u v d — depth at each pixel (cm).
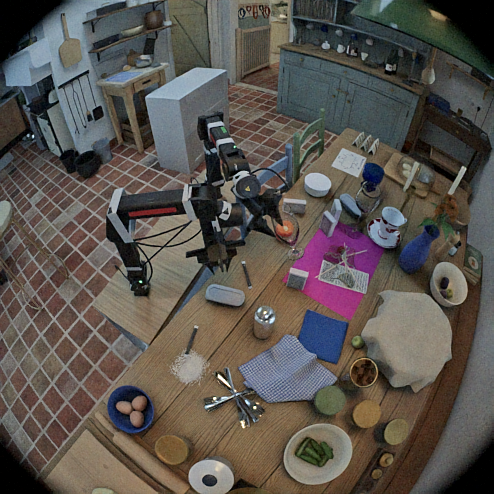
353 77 225.7
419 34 25.0
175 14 294.5
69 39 152.6
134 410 71.6
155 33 228.6
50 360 147.3
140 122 286.5
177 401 75.1
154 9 202.0
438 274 96.3
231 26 292.6
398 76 209.3
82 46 172.4
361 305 93.2
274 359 82.5
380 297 94.8
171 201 66.1
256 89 361.4
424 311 77.0
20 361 143.1
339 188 126.7
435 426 87.7
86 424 67.2
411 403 71.3
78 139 237.6
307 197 122.7
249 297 95.6
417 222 115.8
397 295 80.3
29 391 131.3
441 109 204.6
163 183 240.7
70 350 153.4
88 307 172.5
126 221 71.6
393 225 98.1
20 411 120.6
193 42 327.7
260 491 48.3
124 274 105.2
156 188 237.6
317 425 63.7
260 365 81.6
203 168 251.5
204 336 87.6
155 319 95.4
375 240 107.9
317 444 64.9
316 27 235.6
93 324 165.4
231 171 81.2
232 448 67.0
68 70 178.3
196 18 288.6
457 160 241.2
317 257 104.6
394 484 74.1
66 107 202.9
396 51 190.3
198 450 66.2
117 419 66.5
